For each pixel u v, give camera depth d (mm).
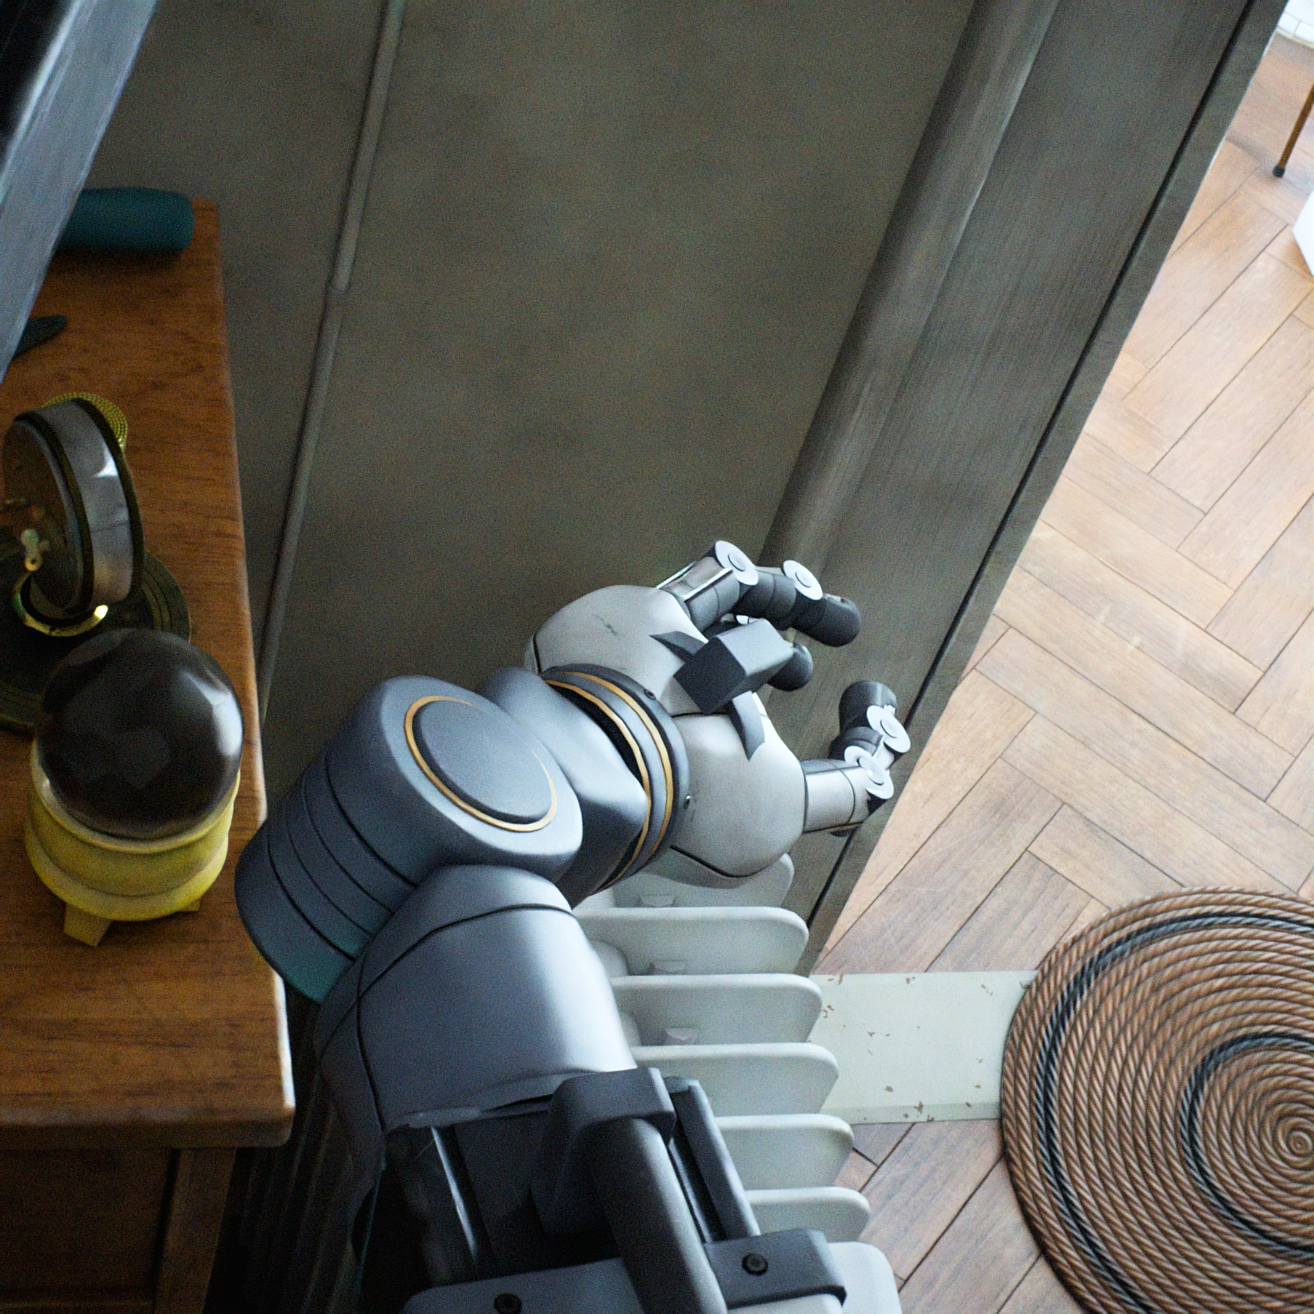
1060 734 2311
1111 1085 2073
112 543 917
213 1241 1000
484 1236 526
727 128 1222
